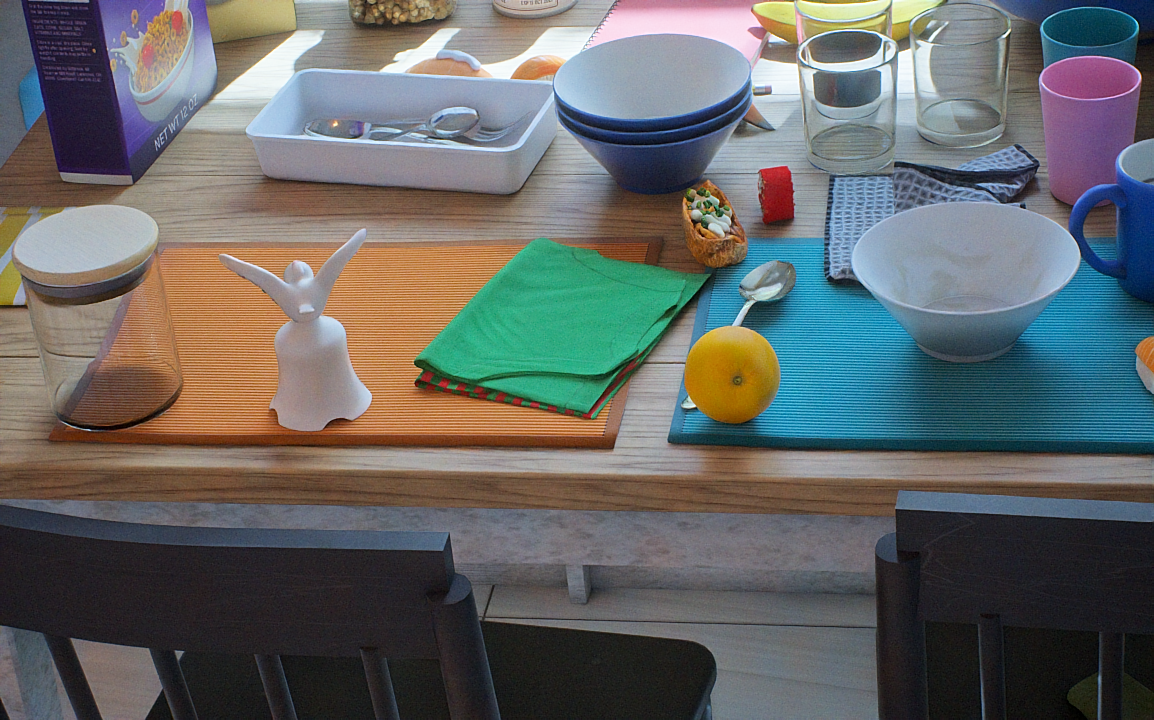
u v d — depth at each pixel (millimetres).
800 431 1739
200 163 2168
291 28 2380
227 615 1492
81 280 1745
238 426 1807
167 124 2196
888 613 1471
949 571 1452
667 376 1818
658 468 1722
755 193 2036
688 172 2029
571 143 2139
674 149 1987
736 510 1719
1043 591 1445
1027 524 1424
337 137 2171
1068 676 1964
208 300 1963
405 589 1461
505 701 1999
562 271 1934
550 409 1787
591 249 1963
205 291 1975
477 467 1742
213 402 1837
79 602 1515
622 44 2096
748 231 1985
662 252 1969
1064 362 1782
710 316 1877
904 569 1448
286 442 1785
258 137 2100
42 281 1751
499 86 2149
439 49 2320
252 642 1499
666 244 1979
